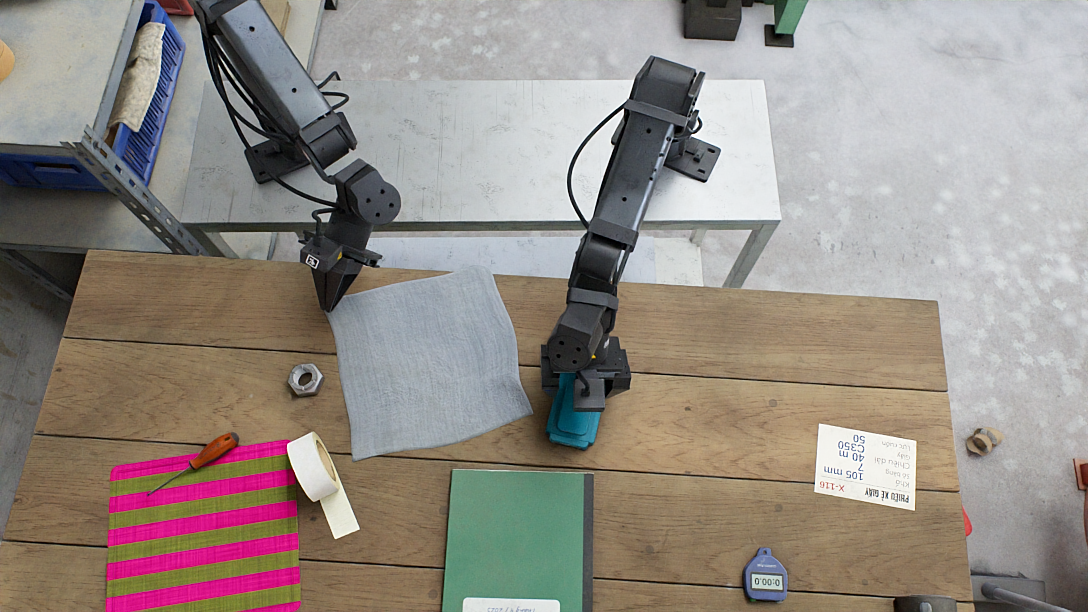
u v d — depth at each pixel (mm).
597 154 1441
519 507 1162
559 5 2573
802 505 1182
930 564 1154
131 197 1443
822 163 2374
